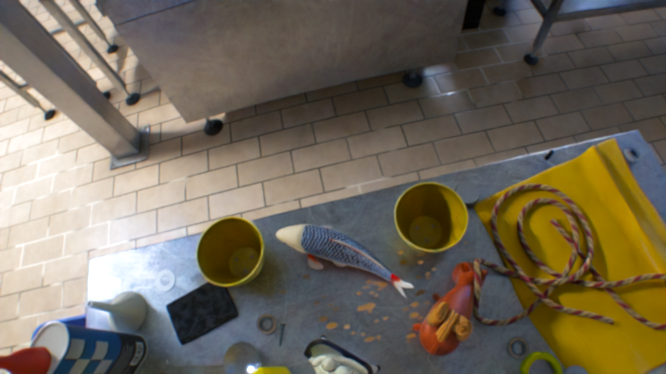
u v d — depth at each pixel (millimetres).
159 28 1120
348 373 393
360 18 1280
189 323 521
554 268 513
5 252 1590
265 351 506
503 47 1807
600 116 1592
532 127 1597
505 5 1940
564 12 1484
